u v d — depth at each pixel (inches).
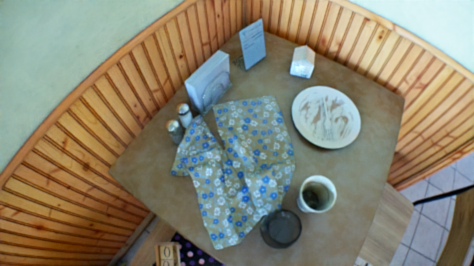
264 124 26.36
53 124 17.44
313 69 30.80
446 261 17.92
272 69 30.73
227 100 28.18
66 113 18.87
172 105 27.91
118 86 23.47
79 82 18.70
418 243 42.55
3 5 9.31
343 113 26.97
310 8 29.93
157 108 31.90
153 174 23.48
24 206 17.51
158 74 28.34
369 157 24.15
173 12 24.00
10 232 16.30
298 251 19.52
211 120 26.78
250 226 20.78
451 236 20.19
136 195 22.28
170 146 25.14
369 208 21.24
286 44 33.37
